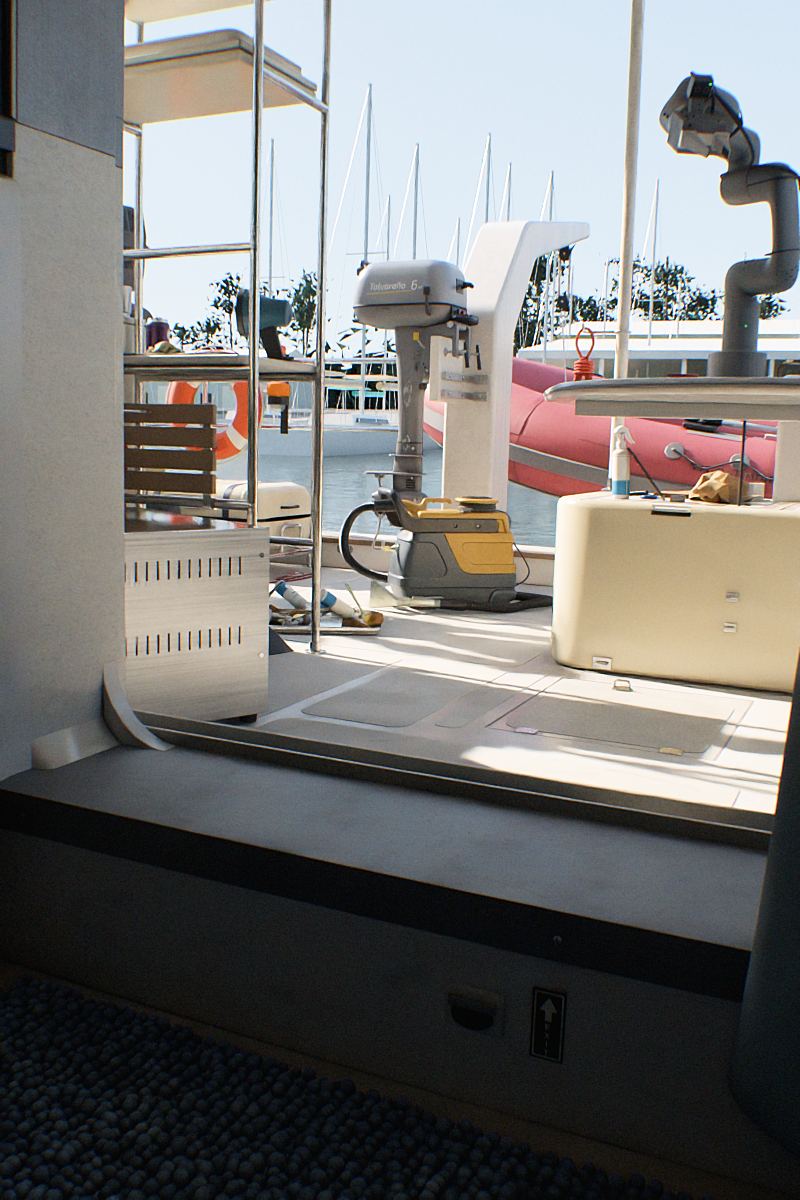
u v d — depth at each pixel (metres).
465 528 3.789
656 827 1.095
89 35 1.212
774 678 2.652
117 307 1.347
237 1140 0.893
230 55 2.464
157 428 2.678
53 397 1.220
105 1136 0.889
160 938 1.106
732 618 2.678
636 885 0.955
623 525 2.766
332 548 4.909
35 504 1.211
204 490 2.641
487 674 2.784
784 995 0.756
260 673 2.239
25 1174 0.837
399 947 0.984
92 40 1.217
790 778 0.758
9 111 1.122
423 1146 0.893
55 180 1.189
